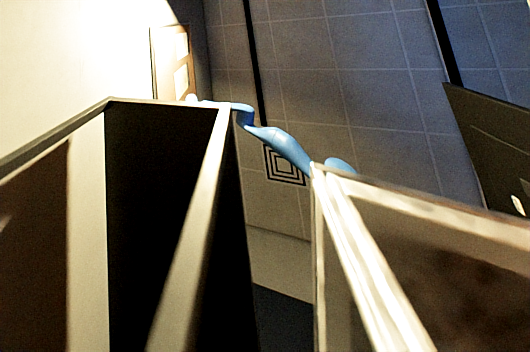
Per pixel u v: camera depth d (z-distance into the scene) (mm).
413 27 1669
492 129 582
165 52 1157
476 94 606
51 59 513
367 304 185
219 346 414
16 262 389
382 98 1690
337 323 281
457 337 264
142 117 542
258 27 2124
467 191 1458
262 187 1942
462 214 268
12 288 378
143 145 531
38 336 406
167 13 1300
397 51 1689
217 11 2311
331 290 287
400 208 274
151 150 521
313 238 335
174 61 1269
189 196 472
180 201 478
